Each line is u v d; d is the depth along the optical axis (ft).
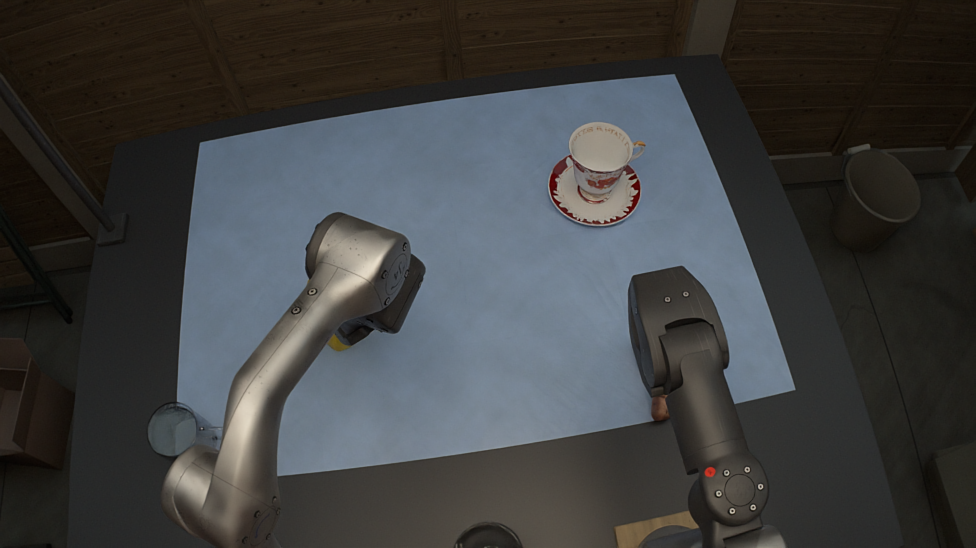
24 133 4.968
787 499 2.821
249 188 3.839
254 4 4.508
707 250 3.498
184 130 4.119
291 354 1.540
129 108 5.163
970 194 6.795
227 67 4.926
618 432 3.043
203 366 3.286
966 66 5.567
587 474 2.953
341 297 1.673
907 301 6.380
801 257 3.454
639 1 4.868
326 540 2.844
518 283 3.450
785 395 3.076
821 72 5.667
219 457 1.403
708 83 4.115
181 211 3.789
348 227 1.762
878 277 6.545
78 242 6.651
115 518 2.886
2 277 6.008
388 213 3.699
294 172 3.879
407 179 3.810
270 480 1.459
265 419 1.453
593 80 4.147
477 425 3.090
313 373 3.250
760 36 5.242
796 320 3.271
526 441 3.042
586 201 3.636
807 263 3.433
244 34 4.729
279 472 3.005
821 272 6.613
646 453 2.985
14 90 4.625
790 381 3.107
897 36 5.165
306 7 4.607
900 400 5.844
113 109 5.133
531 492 2.925
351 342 2.457
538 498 2.910
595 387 3.156
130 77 4.868
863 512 2.746
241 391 1.449
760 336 3.237
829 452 2.913
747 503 1.801
